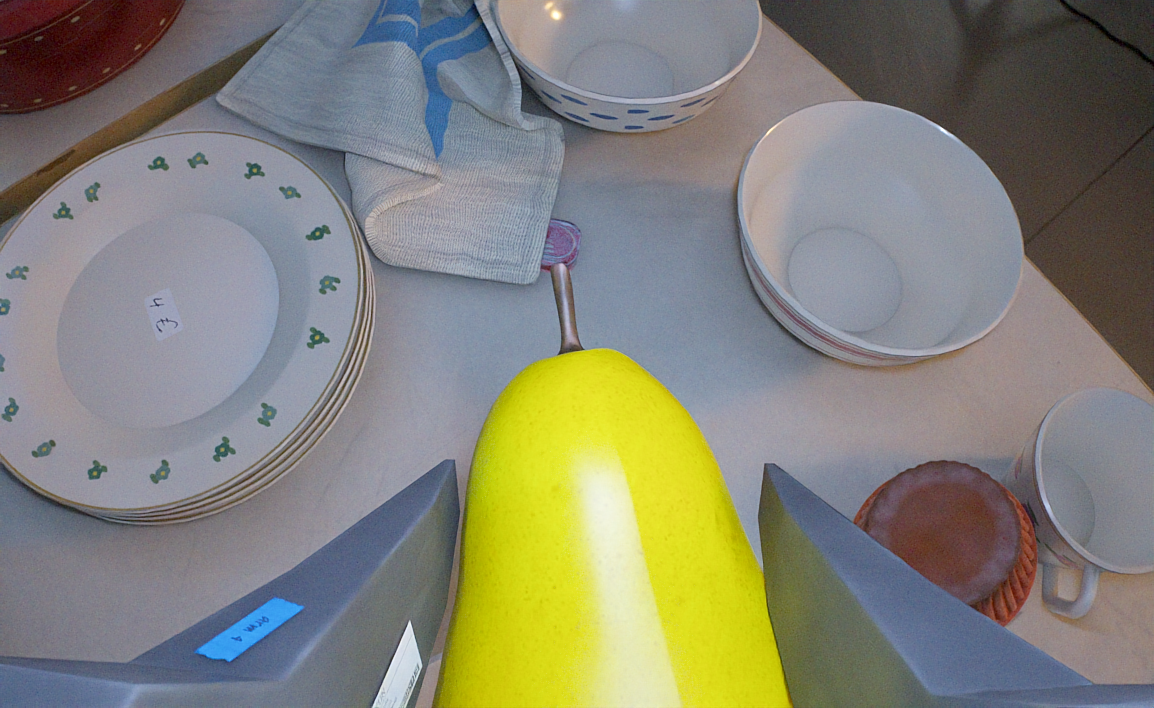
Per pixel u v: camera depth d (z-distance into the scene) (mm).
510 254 385
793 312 323
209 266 365
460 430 364
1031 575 291
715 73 411
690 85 420
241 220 372
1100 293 1234
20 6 368
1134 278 1247
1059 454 351
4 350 337
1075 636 327
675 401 125
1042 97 1397
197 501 316
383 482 355
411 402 369
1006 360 379
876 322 378
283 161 372
